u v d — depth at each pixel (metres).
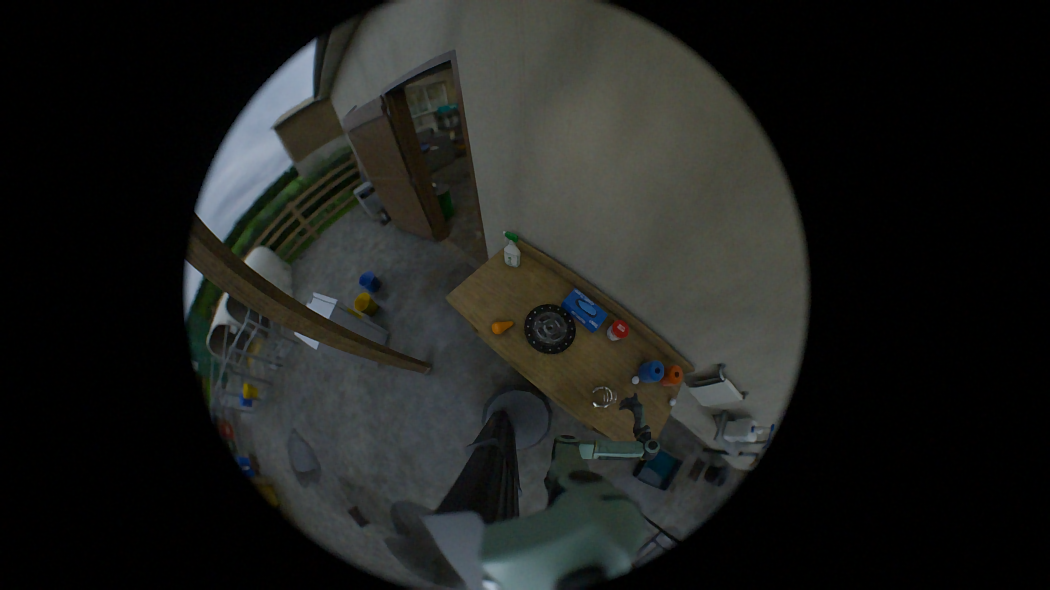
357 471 1.045
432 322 1.944
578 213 0.736
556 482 0.211
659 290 0.644
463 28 0.242
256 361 1.607
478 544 0.103
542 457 1.199
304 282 2.492
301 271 2.680
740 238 0.241
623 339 0.866
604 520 0.077
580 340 0.893
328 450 1.115
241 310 1.390
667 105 0.195
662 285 0.617
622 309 0.873
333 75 0.760
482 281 1.117
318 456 1.034
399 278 2.290
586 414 0.701
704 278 0.428
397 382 1.616
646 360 0.786
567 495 0.158
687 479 0.650
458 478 0.268
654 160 0.351
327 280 2.430
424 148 1.843
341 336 0.673
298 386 1.498
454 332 1.873
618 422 0.651
